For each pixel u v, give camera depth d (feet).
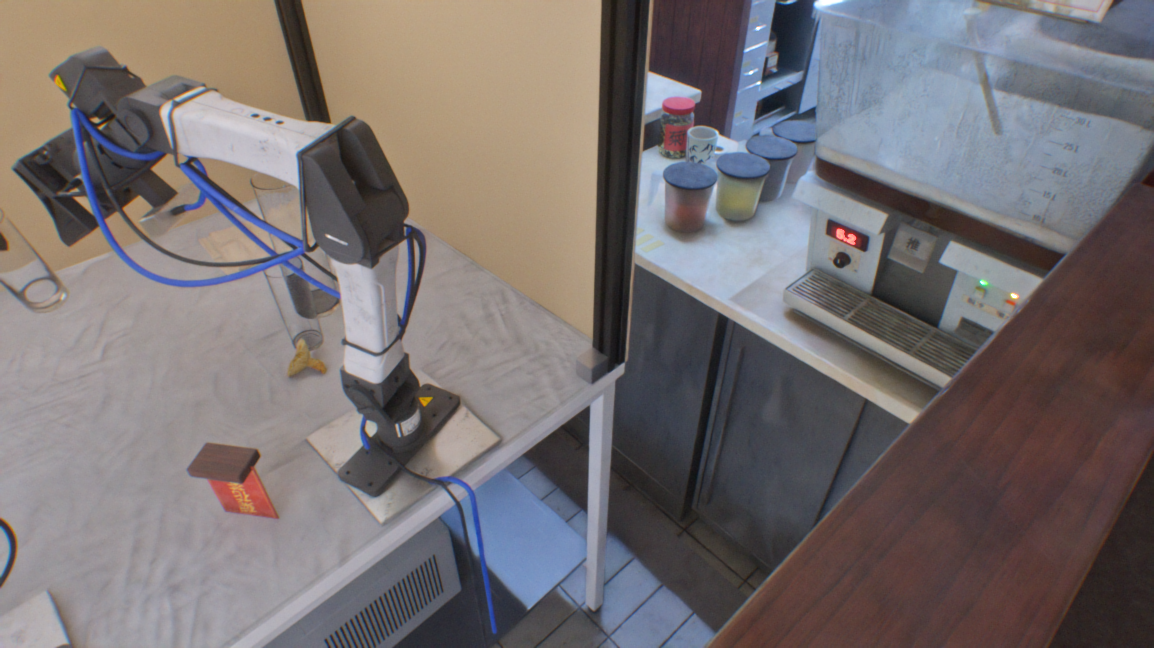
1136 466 1.147
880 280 3.993
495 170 3.738
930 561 1.011
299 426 3.329
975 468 1.142
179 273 4.280
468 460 3.137
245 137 2.276
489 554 4.997
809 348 3.941
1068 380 1.302
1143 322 1.434
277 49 4.609
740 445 4.988
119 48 3.978
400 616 4.368
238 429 3.312
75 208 2.645
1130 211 1.777
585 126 3.055
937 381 3.590
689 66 10.025
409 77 3.933
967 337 3.693
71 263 4.328
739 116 10.683
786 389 4.378
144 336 3.826
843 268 4.063
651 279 4.826
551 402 3.458
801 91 11.752
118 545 2.832
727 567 5.737
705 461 5.406
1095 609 2.597
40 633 2.521
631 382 5.617
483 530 5.149
